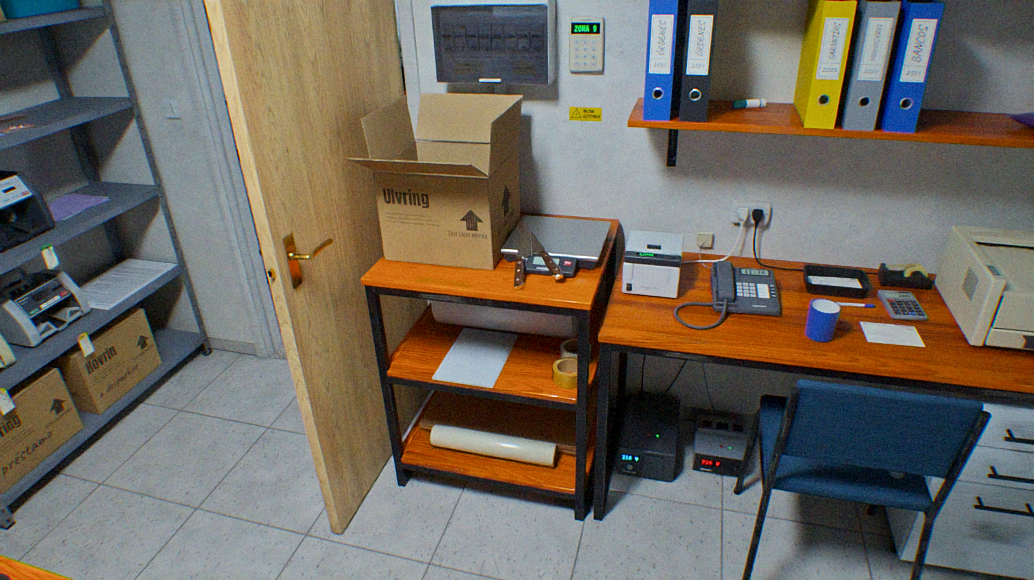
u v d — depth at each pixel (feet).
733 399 8.253
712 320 6.150
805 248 7.082
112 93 8.643
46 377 7.679
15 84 8.056
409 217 6.389
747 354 5.667
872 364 5.440
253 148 5.024
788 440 5.252
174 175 9.017
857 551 6.647
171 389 9.551
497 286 6.137
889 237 6.774
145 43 8.131
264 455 8.257
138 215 9.570
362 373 7.196
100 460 8.237
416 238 6.485
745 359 5.718
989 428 5.412
